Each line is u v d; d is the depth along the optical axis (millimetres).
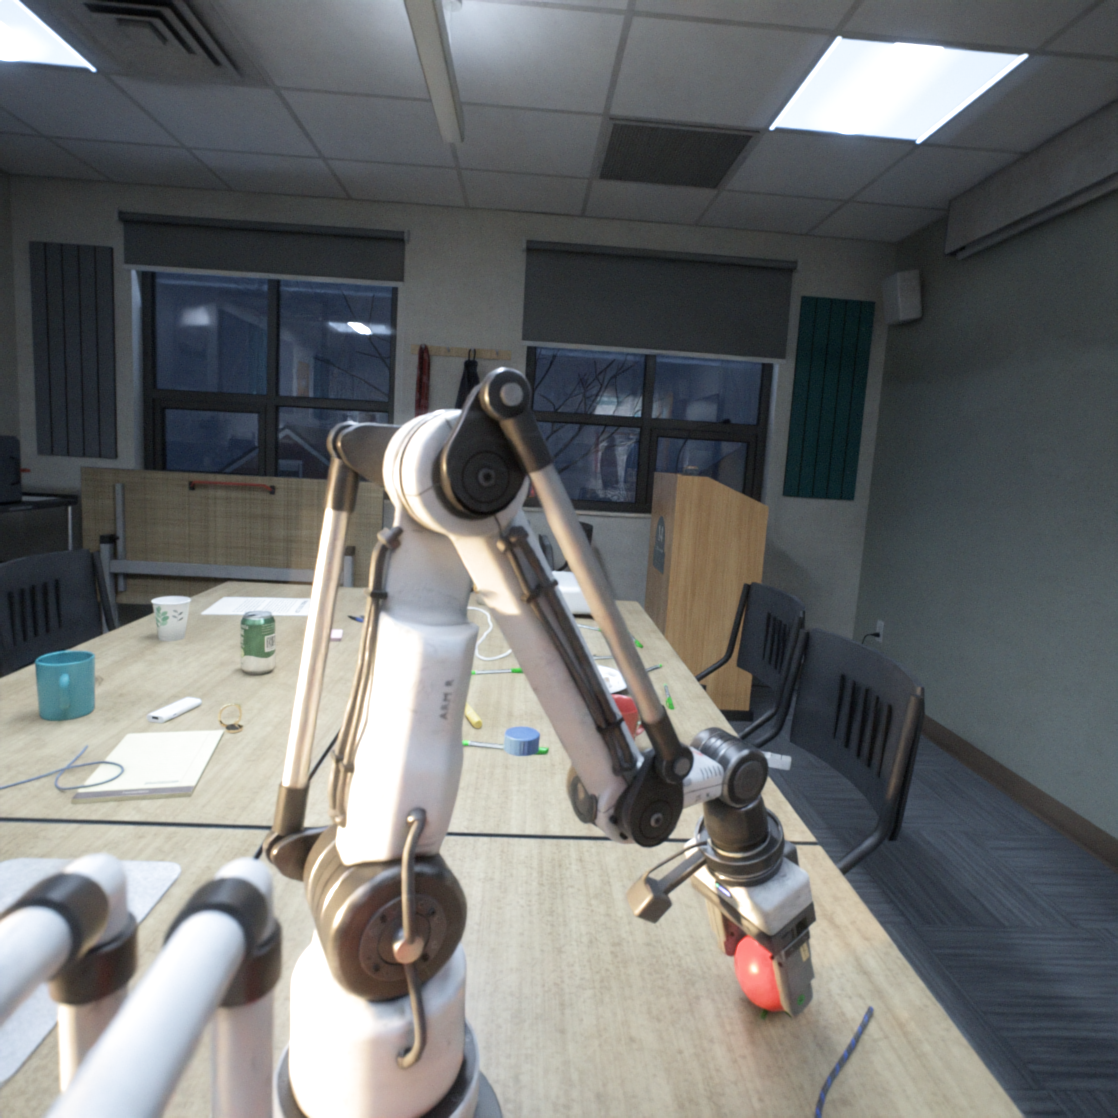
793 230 3708
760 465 4025
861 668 1404
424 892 375
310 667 414
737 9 1937
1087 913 2000
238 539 3505
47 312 3613
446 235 3675
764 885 533
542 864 812
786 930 531
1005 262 2908
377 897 361
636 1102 515
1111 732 2278
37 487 3740
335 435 404
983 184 2921
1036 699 2614
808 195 3222
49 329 3617
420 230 3664
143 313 3737
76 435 3697
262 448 3878
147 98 2644
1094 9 1855
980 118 2441
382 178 3316
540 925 705
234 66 2374
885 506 3797
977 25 1947
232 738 1099
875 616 3845
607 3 1943
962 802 2646
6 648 1706
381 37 2166
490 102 2535
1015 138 2568
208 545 3501
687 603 3294
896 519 3677
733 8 1934
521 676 1502
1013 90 2257
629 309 3761
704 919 729
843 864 1144
